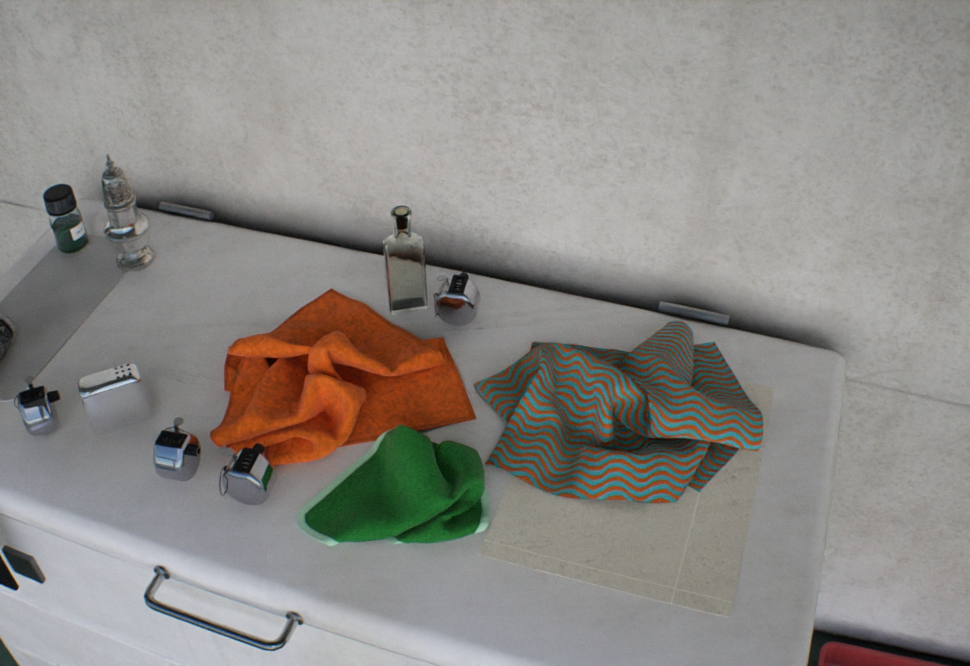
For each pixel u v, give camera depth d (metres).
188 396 1.061
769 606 0.857
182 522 0.938
